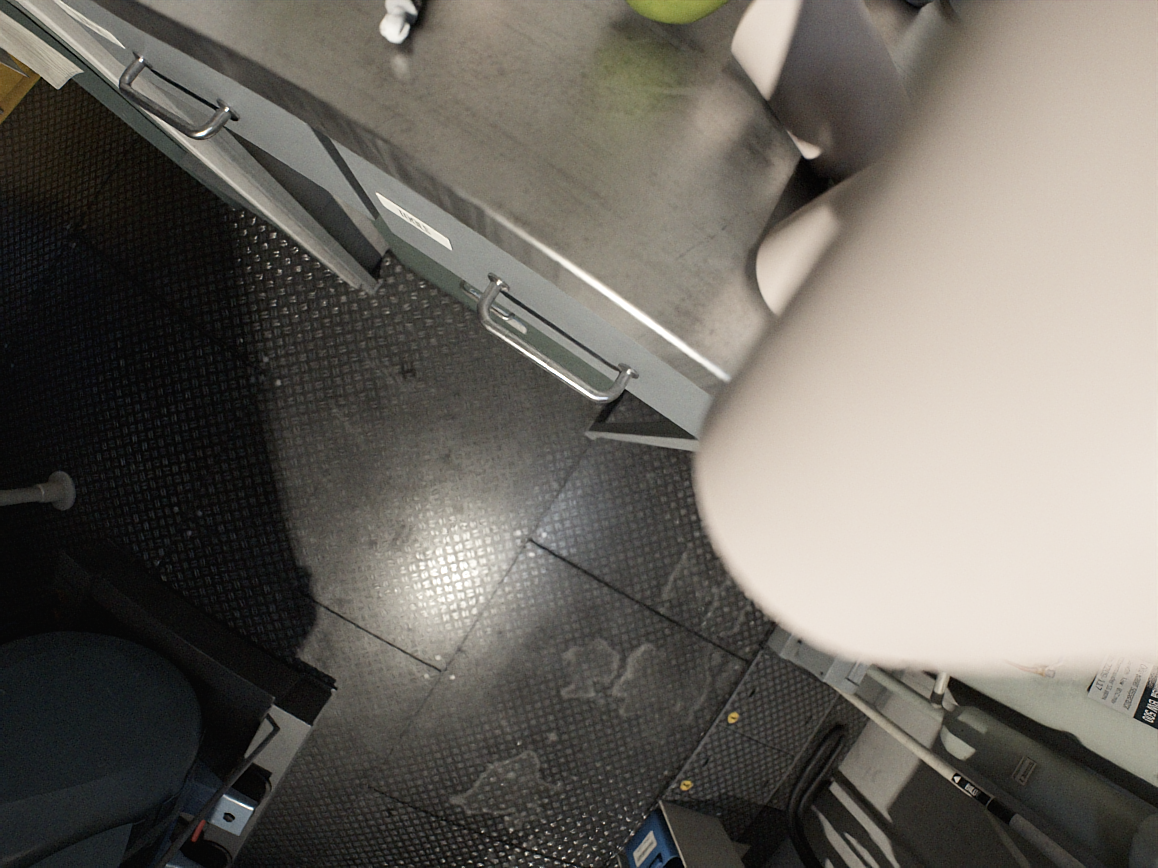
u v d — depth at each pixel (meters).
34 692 0.441
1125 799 0.457
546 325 0.286
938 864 0.715
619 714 1.056
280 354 0.920
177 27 0.123
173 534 0.872
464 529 0.992
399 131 0.138
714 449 0.051
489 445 1.003
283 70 0.130
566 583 1.033
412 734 0.965
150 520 0.862
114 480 0.845
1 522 0.769
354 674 0.943
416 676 0.969
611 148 0.151
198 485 0.885
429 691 0.980
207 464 0.890
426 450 0.978
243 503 0.904
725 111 0.159
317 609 0.931
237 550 0.900
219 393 0.895
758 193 0.161
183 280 0.878
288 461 0.923
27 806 0.352
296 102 0.141
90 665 0.562
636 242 0.152
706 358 0.157
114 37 0.193
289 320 0.924
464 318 0.993
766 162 0.162
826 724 1.173
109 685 0.562
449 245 0.238
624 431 0.669
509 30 0.144
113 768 0.442
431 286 0.980
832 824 1.065
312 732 0.922
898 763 1.028
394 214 0.247
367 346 0.955
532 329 0.811
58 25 0.217
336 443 0.942
